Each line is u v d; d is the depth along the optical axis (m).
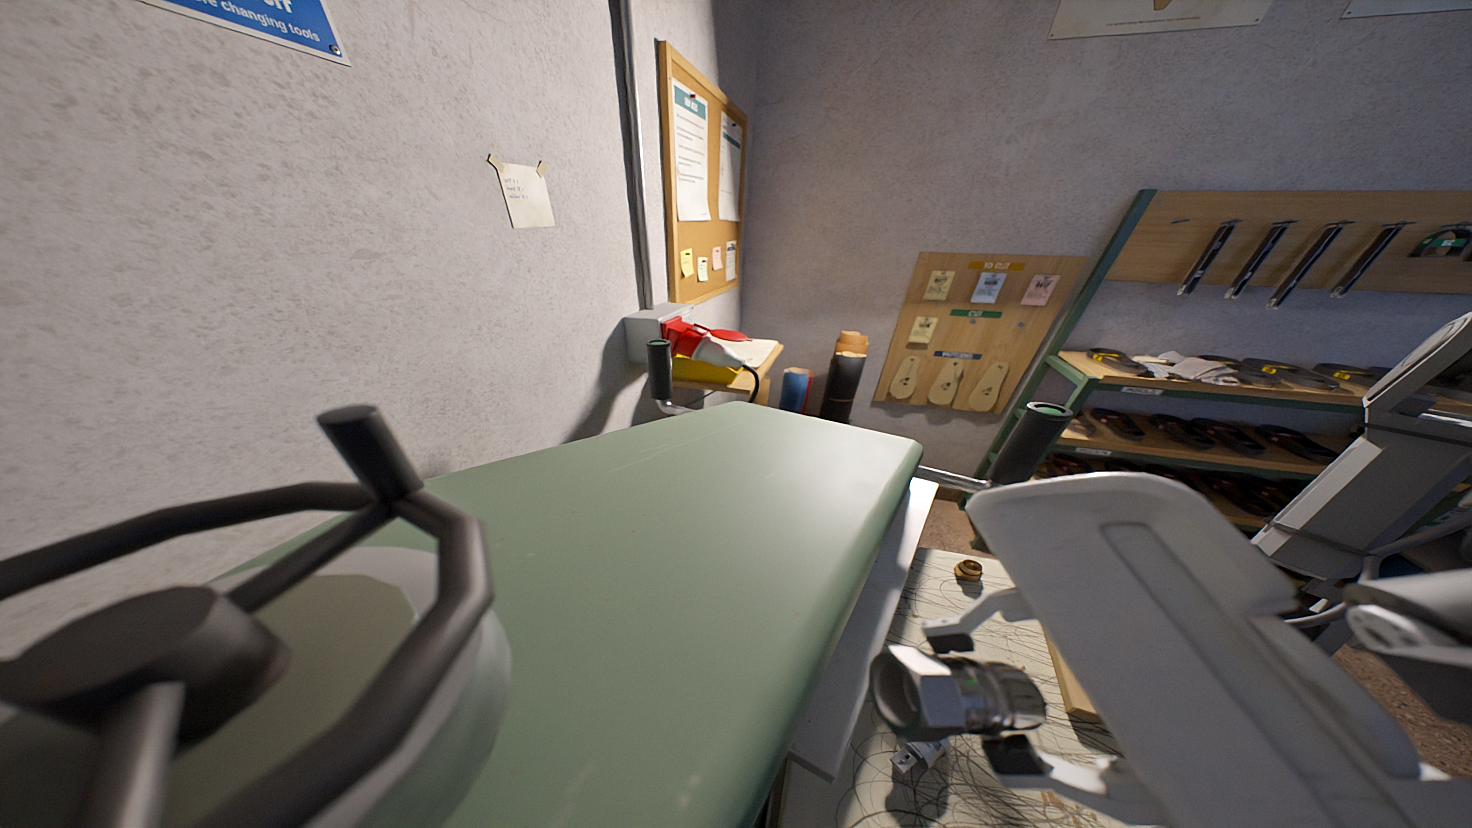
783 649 0.182
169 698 0.100
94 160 0.234
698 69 0.895
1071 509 0.174
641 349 0.856
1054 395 1.598
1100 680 0.153
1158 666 0.148
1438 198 1.027
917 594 0.500
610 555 0.233
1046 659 0.427
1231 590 0.144
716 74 0.986
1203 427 1.400
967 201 1.305
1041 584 0.170
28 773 0.107
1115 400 1.551
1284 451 1.298
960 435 1.806
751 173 1.413
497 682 0.155
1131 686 0.149
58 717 0.096
